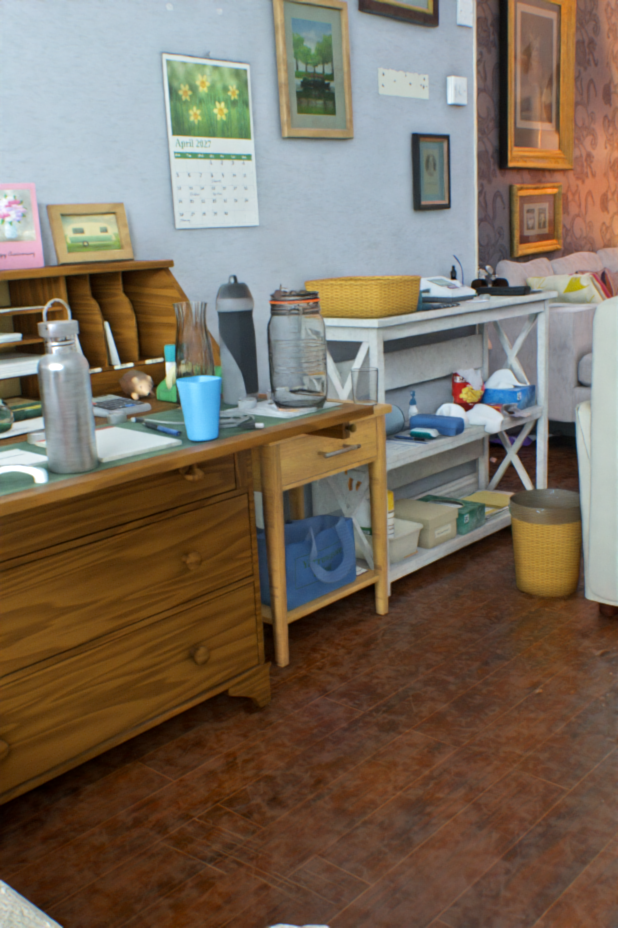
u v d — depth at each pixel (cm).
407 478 327.7
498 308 310.7
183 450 150.7
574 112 559.6
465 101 329.3
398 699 222.0
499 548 321.4
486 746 200.1
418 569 305.5
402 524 301.7
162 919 154.0
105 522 182.6
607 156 596.9
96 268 199.8
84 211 210.4
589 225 590.6
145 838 175.1
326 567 253.2
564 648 243.9
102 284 216.1
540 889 156.5
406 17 299.3
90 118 223.4
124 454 147.6
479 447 359.8
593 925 147.9
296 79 269.5
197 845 172.3
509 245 524.6
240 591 212.4
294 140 273.9
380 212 306.5
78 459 138.7
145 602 192.4
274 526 232.2
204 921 153.1
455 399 335.5
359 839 171.7
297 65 269.1
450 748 200.0
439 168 324.8
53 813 184.3
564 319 427.8
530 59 514.3
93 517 180.4
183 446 153.4
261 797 186.0
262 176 266.3
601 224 602.2
